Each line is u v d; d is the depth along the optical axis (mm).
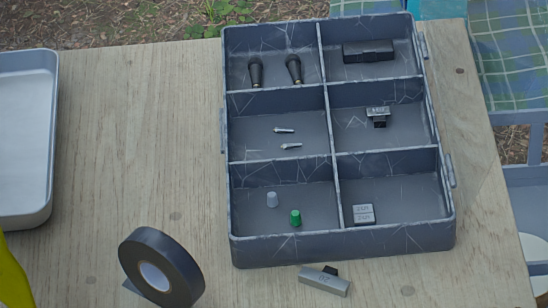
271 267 1150
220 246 1171
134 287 1134
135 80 1352
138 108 1318
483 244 1164
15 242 1178
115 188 1230
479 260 1149
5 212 1193
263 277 1141
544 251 2164
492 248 1160
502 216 1189
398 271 1142
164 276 1112
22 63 1344
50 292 1131
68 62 1377
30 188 1217
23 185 1220
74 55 1386
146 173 1245
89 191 1228
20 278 890
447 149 1260
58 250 1170
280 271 1146
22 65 1345
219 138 1281
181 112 1312
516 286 1124
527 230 2258
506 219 1186
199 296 1090
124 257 1102
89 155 1266
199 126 1295
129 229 1189
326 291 1126
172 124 1298
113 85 1347
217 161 1256
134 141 1280
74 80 1354
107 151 1270
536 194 2325
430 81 1338
